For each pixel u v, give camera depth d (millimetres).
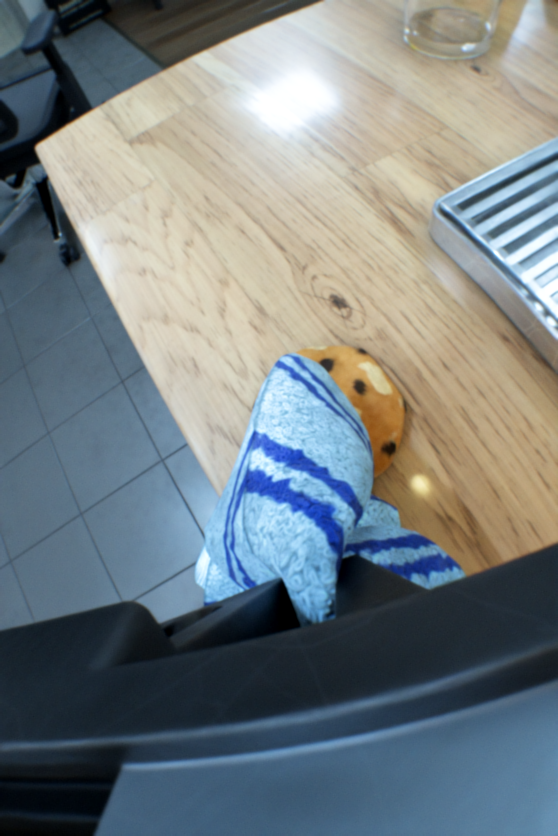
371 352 205
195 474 1202
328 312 215
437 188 229
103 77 1921
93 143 291
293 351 212
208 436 206
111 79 1899
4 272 1573
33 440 1319
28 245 1594
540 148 202
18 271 1558
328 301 217
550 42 260
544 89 244
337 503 80
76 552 1190
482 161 231
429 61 266
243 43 305
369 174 238
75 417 1316
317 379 138
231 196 249
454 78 257
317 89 271
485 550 172
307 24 302
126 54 1965
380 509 169
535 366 191
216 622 50
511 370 192
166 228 249
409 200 229
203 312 226
